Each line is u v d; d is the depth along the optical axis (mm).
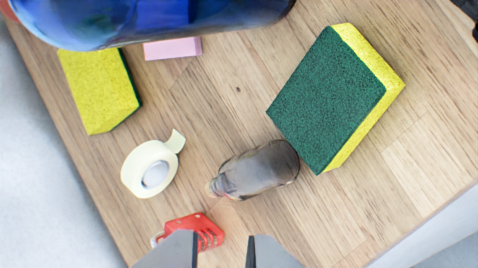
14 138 922
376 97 596
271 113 665
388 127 632
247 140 735
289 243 718
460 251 1283
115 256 908
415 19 602
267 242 279
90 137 897
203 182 782
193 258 266
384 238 649
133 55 826
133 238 870
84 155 910
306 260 708
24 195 885
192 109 778
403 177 629
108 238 917
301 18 674
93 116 833
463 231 1108
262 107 717
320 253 696
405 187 629
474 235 1330
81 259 880
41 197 897
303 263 711
